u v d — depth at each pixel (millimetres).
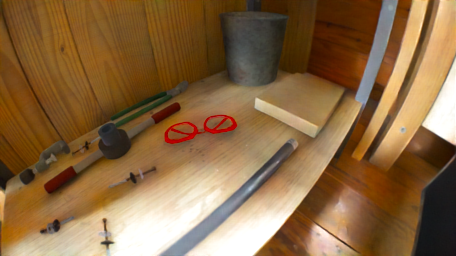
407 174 510
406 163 551
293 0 756
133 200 253
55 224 189
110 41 360
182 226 224
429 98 337
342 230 408
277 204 247
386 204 439
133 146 348
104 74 386
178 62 524
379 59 366
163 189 271
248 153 328
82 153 330
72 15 269
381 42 342
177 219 232
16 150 272
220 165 308
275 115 400
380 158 540
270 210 240
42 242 169
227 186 275
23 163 294
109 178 284
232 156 324
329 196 500
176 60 516
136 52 420
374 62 381
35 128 300
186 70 558
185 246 187
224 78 576
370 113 832
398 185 483
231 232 217
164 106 460
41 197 233
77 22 284
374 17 717
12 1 157
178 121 408
